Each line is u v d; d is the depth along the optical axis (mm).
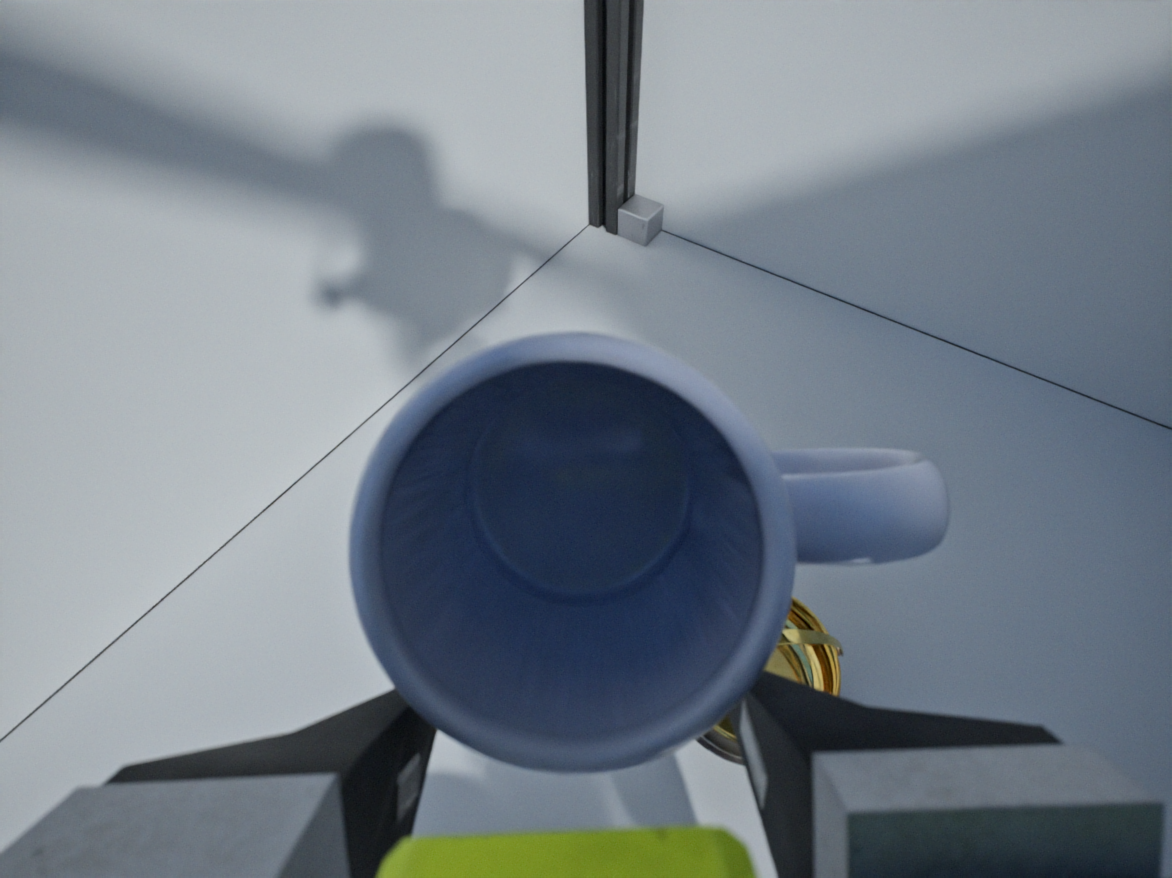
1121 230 454
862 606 449
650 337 616
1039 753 83
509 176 572
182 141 338
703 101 579
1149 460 510
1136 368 511
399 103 438
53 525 380
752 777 120
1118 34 387
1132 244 456
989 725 93
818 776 83
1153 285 465
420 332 573
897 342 598
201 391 418
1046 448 521
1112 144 424
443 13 433
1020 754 83
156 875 71
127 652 452
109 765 408
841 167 544
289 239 418
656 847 56
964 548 471
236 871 71
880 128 504
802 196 584
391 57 416
